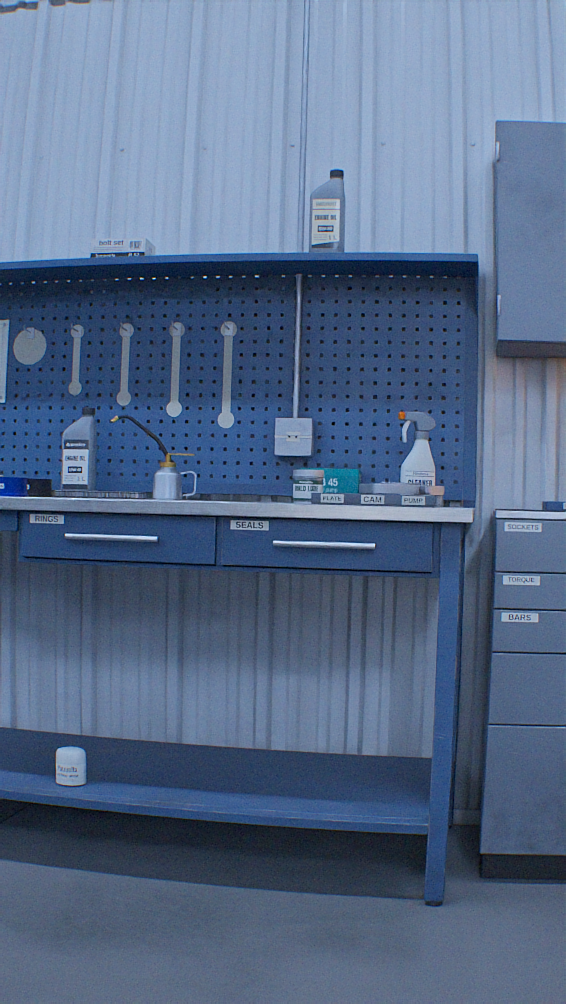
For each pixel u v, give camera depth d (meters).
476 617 3.211
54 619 3.404
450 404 3.168
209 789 2.777
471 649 3.215
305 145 3.204
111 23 3.362
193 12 3.309
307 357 3.228
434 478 2.987
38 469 3.353
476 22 3.195
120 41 3.348
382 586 3.252
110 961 2.112
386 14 3.237
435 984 2.047
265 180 3.297
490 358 3.195
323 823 2.537
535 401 3.183
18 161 3.418
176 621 3.324
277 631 3.300
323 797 2.734
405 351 3.186
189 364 3.281
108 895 2.509
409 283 3.183
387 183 3.242
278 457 3.243
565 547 2.614
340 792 2.786
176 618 3.324
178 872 2.712
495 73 3.189
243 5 3.304
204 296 3.273
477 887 2.637
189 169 3.311
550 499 3.159
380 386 3.198
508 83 3.184
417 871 2.768
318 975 2.092
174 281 3.286
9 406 3.367
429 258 2.965
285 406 3.239
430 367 3.176
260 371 3.249
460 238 3.191
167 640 3.331
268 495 3.280
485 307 3.196
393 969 2.126
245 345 3.255
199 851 2.896
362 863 2.833
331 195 3.057
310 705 3.286
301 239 3.204
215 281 3.268
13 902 2.406
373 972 2.111
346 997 1.986
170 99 3.336
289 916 2.429
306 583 3.286
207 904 2.488
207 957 2.167
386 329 3.194
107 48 3.372
